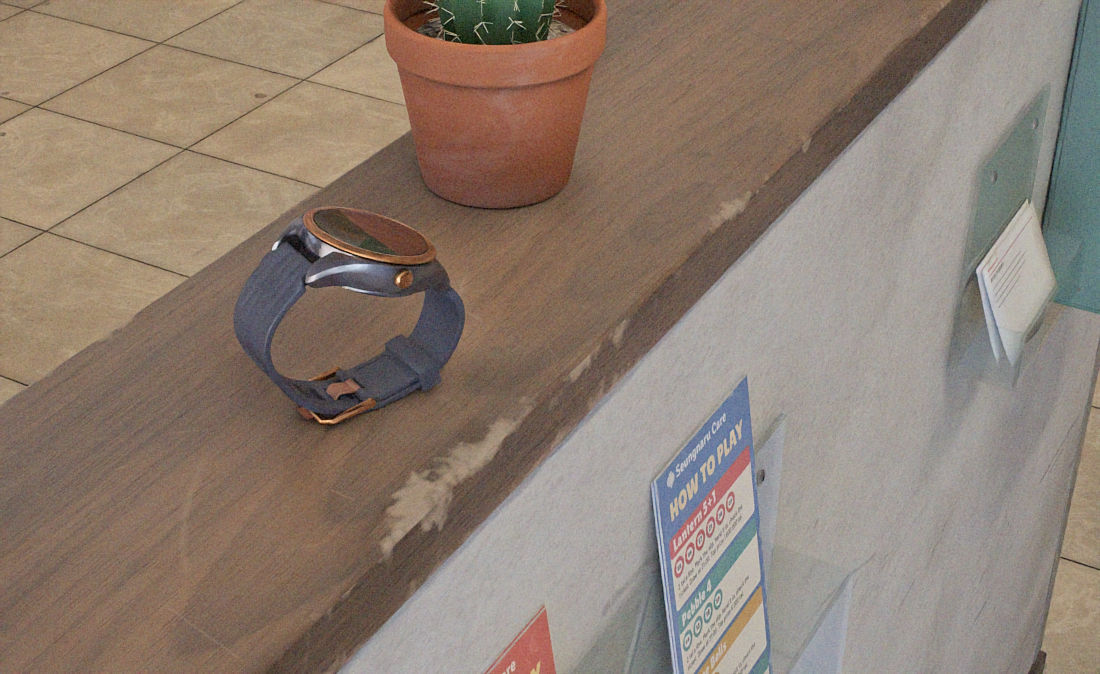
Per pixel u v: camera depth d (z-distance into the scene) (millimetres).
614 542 767
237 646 500
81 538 540
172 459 576
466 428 593
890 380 1130
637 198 736
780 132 793
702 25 900
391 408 602
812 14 915
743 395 860
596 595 765
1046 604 2112
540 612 709
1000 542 1693
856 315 1016
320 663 520
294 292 557
